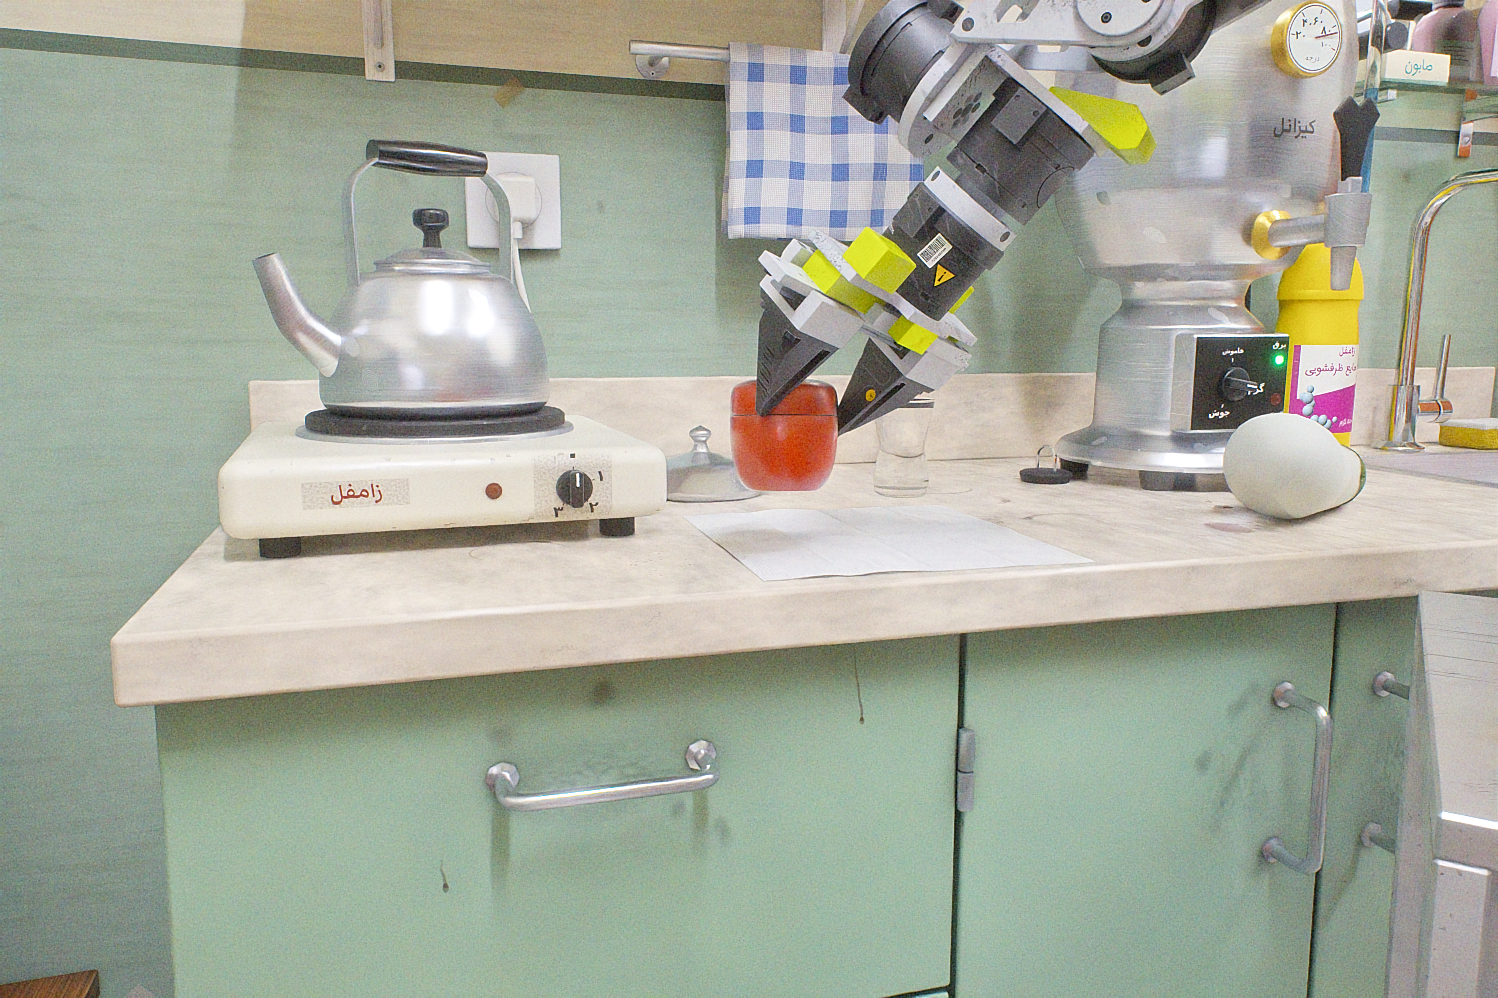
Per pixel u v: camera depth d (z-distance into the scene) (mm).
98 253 909
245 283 943
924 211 576
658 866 622
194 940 554
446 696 573
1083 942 718
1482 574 737
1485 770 398
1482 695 477
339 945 575
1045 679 680
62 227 899
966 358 674
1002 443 1159
